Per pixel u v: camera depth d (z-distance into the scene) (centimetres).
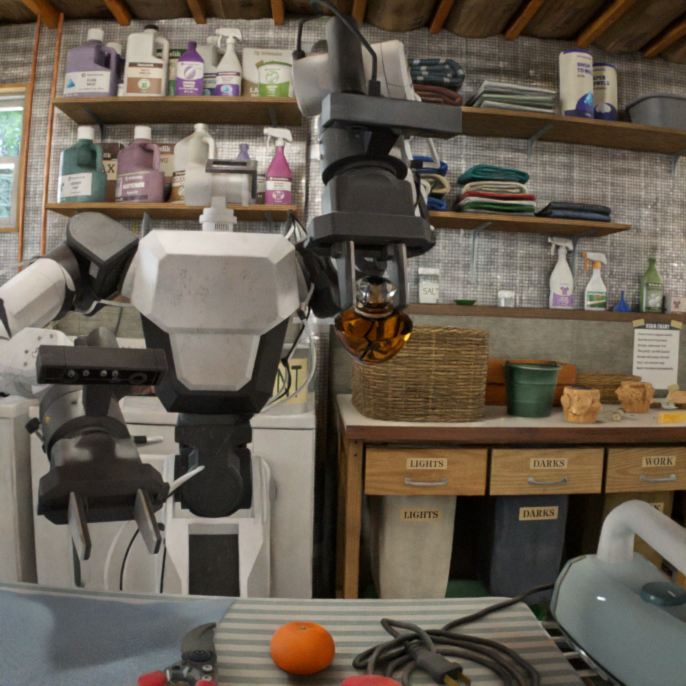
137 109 228.5
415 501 186.4
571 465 183.3
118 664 51.3
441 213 226.0
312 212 231.7
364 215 63.4
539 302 260.2
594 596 58.6
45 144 246.1
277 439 167.4
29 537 172.4
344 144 64.3
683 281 263.3
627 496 190.5
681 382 253.5
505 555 189.8
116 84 226.7
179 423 112.2
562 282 251.3
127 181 224.7
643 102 238.3
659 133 231.8
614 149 259.3
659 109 233.3
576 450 183.2
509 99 228.6
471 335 184.0
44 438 65.0
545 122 231.4
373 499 209.4
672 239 262.4
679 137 234.1
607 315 251.7
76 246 104.9
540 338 249.3
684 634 47.4
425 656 53.9
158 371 64.9
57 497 57.8
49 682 47.3
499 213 228.3
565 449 183.0
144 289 105.5
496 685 50.8
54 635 55.2
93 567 163.0
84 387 63.9
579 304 261.1
